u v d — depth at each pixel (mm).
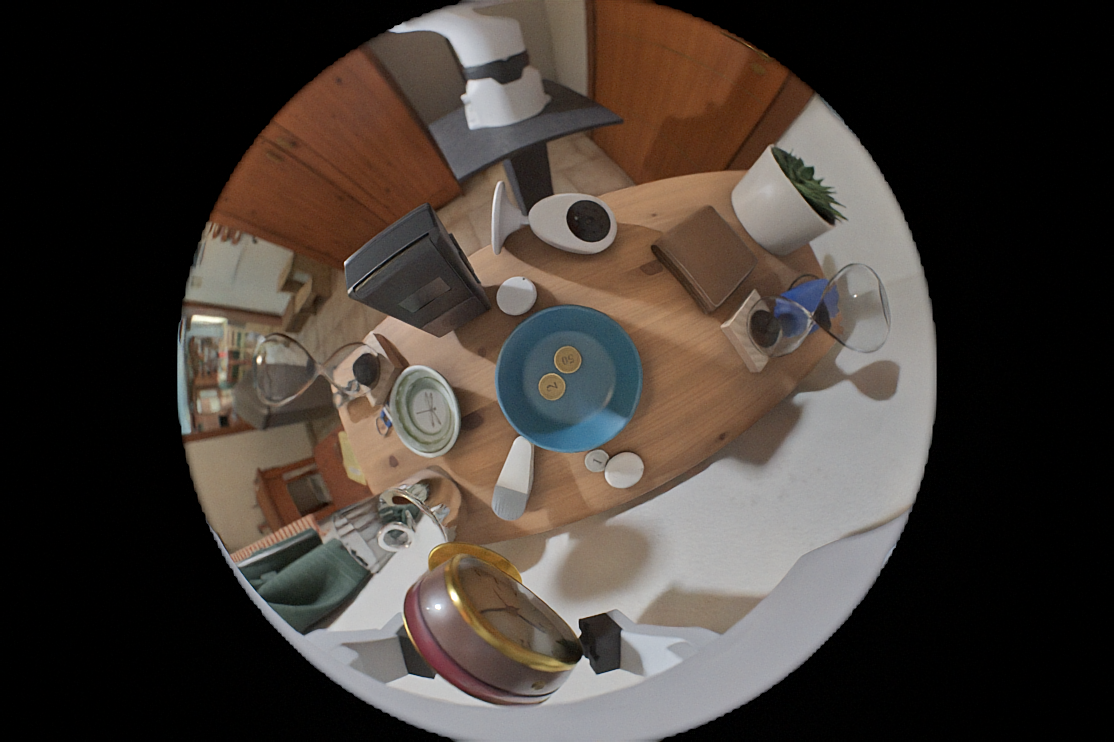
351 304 1122
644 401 190
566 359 188
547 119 231
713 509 136
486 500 205
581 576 136
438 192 885
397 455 214
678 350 186
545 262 195
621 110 561
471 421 204
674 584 91
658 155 635
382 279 84
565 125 229
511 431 201
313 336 1182
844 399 102
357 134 298
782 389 173
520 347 181
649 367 189
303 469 946
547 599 120
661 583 97
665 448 188
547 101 227
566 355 188
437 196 907
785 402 185
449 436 192
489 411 202
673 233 167
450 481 199
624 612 87
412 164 628
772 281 172
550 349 191
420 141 529
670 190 181
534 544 204
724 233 161
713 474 175
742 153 311
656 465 189
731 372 181
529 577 153
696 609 64
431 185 817
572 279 193
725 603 56
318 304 1175
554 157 980
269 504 300
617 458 184
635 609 86
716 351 182
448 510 168
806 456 104
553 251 194
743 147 290
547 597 122
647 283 187
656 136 553
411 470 213
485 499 205
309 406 840
